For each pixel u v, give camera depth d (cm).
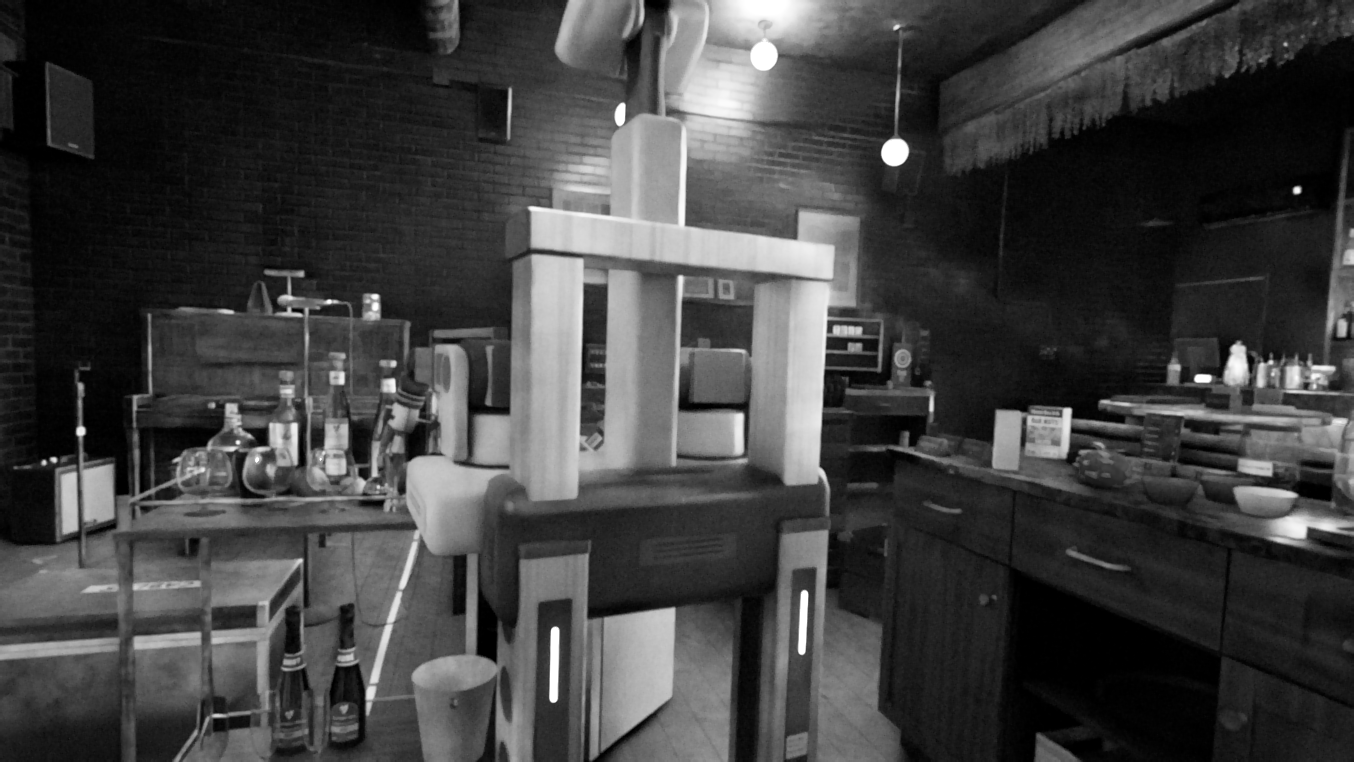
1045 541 154.2
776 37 544.8
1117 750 171.5
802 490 98.0
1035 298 669.4
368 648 271.2
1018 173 653.5
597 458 113.7
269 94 477.8
